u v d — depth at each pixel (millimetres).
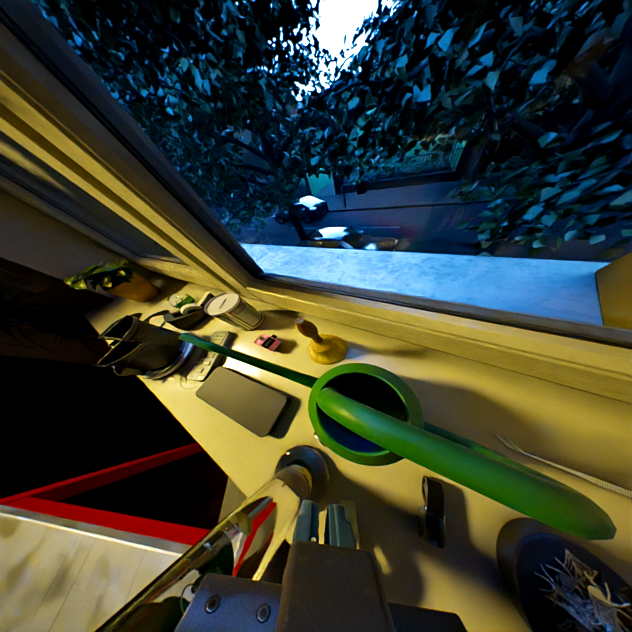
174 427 1109
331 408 103
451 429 222
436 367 272
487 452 136
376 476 212
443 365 272
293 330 392
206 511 810
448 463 72
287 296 314
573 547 142
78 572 206
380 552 176
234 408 290
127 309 660
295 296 303
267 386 312
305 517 97
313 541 65
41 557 224
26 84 128
